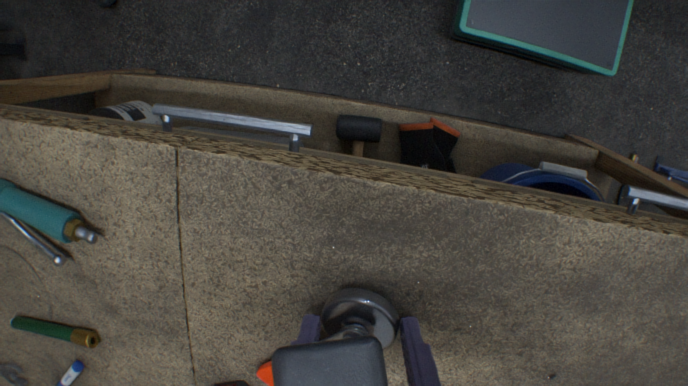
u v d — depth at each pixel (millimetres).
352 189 232
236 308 276
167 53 1093
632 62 928
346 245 246
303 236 247
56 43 1121
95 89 858
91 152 248
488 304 248
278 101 882
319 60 1052
